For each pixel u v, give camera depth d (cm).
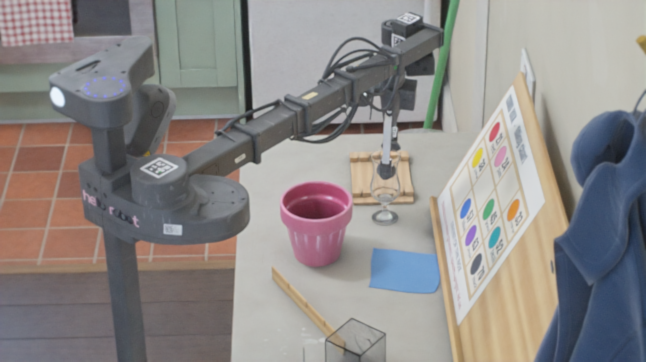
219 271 414.8
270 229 296.9
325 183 288.1
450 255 282.7
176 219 212.9
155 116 229.1
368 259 287.7
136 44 224.5
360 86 252.2
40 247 425.8
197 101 485.0
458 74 443.9
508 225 262.5
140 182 211.0
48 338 390.0
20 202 446.1
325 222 277.2
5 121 486.7
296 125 241.5
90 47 461.3
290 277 282.9
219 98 484.6
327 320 271.4
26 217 439.1
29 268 416.5
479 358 251.9
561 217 243.6
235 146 231.2
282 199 282.9
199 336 389.9
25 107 484.3
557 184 273.9
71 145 474.9
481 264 266.9
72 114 214.3
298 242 282.5
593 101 237.7
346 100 249.2
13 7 445.1
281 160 319.4
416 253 289.1
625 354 181.7
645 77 200.9
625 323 178.6
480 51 382.5
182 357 382.5
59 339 389.3
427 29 266.8
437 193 307.5
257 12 453.8
